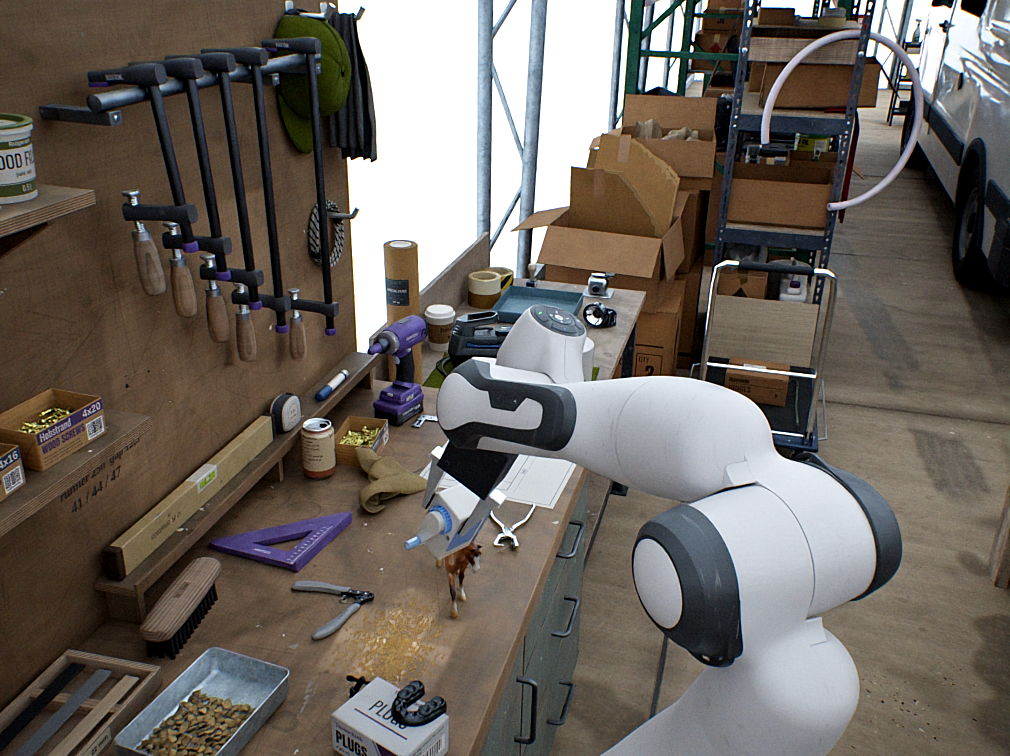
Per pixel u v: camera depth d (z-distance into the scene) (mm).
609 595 3125
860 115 12030
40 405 1248
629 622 3005
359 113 2029
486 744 1567
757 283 4533
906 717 2685
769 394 3995
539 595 1719
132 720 1318
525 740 1805
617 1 7589
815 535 724
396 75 3455
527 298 3309
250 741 1346
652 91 5016
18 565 1360
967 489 3813
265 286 1918
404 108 3579
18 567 1361
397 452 2095
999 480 3885
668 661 2850
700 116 4694
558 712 2353
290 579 1676
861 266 6423
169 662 1486
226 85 1494
